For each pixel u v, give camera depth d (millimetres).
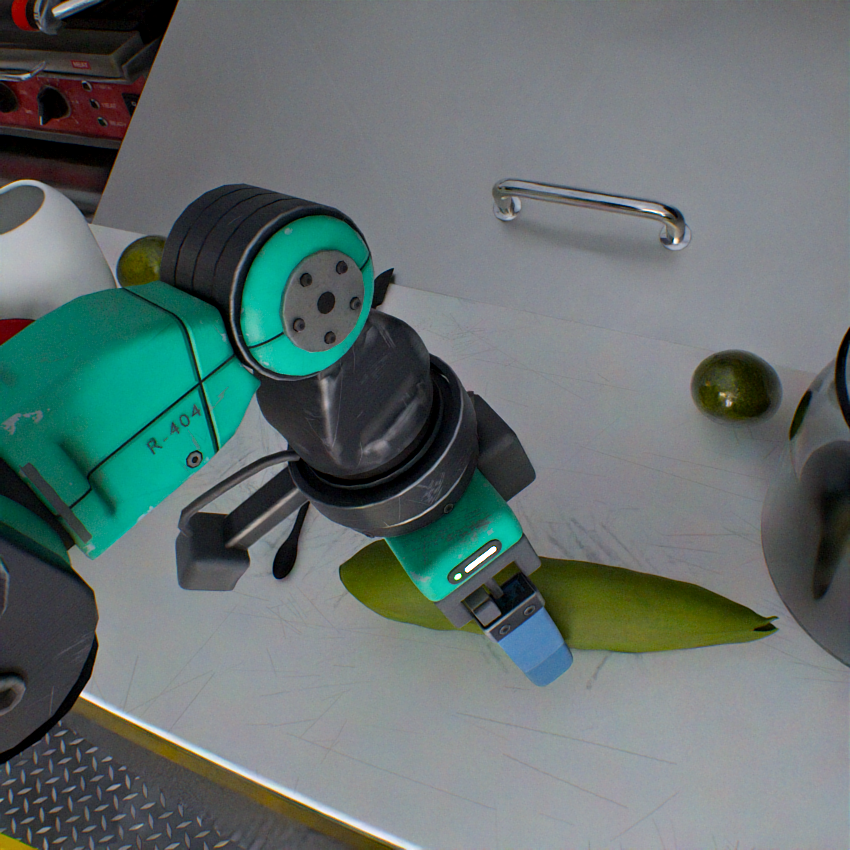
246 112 559
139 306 173
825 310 419
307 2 566
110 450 164
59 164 824
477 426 264
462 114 508
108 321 167
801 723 299
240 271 173
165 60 593
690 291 442
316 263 179
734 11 471
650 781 293
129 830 1227
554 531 368
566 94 490
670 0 484
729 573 344
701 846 276
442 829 291
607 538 363
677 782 292
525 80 501
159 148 575
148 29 695
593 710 314
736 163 450
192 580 248
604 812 288
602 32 493
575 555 359
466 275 483
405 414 218
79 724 609
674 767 296
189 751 333
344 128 532
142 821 1234
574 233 469
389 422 218
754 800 284
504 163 492
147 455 170
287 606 359
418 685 329
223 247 178
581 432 402
